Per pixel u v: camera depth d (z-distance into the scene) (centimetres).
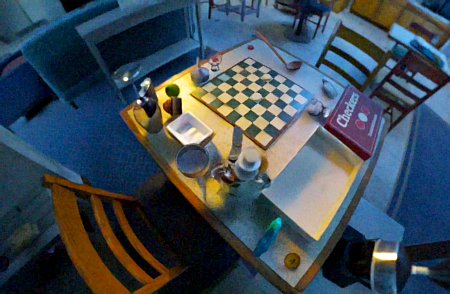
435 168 130.7
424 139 149.8
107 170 124.5
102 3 106.7
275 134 54.2
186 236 62.6
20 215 60.5
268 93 63.1
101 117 150.8
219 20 255.9
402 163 133.1
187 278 91.5
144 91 49.8
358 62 90.1
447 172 128.1
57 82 119.6
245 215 42.7
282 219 42.2
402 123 159.8
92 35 96.5
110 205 111.2
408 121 162.2
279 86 65.4
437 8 202.4
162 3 115.1
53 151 130.4
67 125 145.8
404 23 266.3
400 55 153.2
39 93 138.6
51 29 90.1
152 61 164.2
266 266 36.5
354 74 197.9
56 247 88.5
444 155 139.4
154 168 127.3
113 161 128.6
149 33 159.8
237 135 40.8
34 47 86.6
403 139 148.1
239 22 253.3
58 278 80.4
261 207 43.8
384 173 128.3
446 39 217.2
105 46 134.5
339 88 68.2
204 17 262.9
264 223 41.7
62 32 96.3
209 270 94.7
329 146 52.9
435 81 78.2
